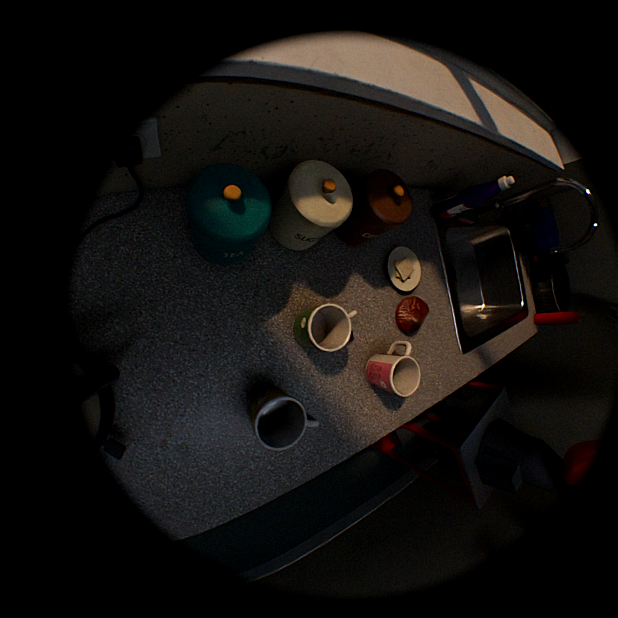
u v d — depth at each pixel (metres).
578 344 1.147
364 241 0.537
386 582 1.014
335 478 1.496
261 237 0.464
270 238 0.473
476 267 1.102
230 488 0.412
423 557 1.113
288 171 0.470
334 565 1.177
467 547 1.093
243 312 0.442
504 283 1.022
